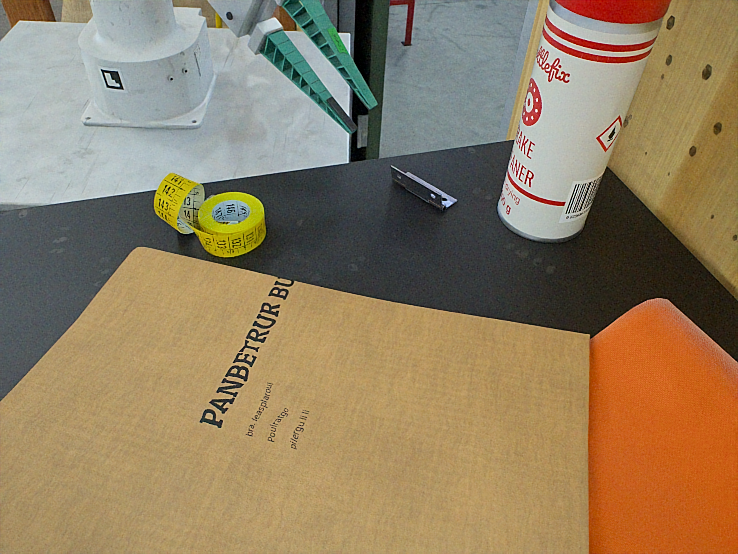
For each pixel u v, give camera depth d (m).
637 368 0.344
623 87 0.356
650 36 0.338
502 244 0.436
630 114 0.491
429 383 0.340
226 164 0.625
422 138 2.205
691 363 0.333
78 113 0.679
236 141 0.655
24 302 0.378
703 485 0.303
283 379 0.340
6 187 0.583
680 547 0.284
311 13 0.436
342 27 1.526
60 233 0.423
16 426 0.305
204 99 0.699
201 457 0.300
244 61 0.782
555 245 0.438
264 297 0.383
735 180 0.407
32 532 0.269
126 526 0.276
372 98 0.452
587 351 0.352
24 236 0.419
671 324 0.350
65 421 0.310
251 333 0.362
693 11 0.415
